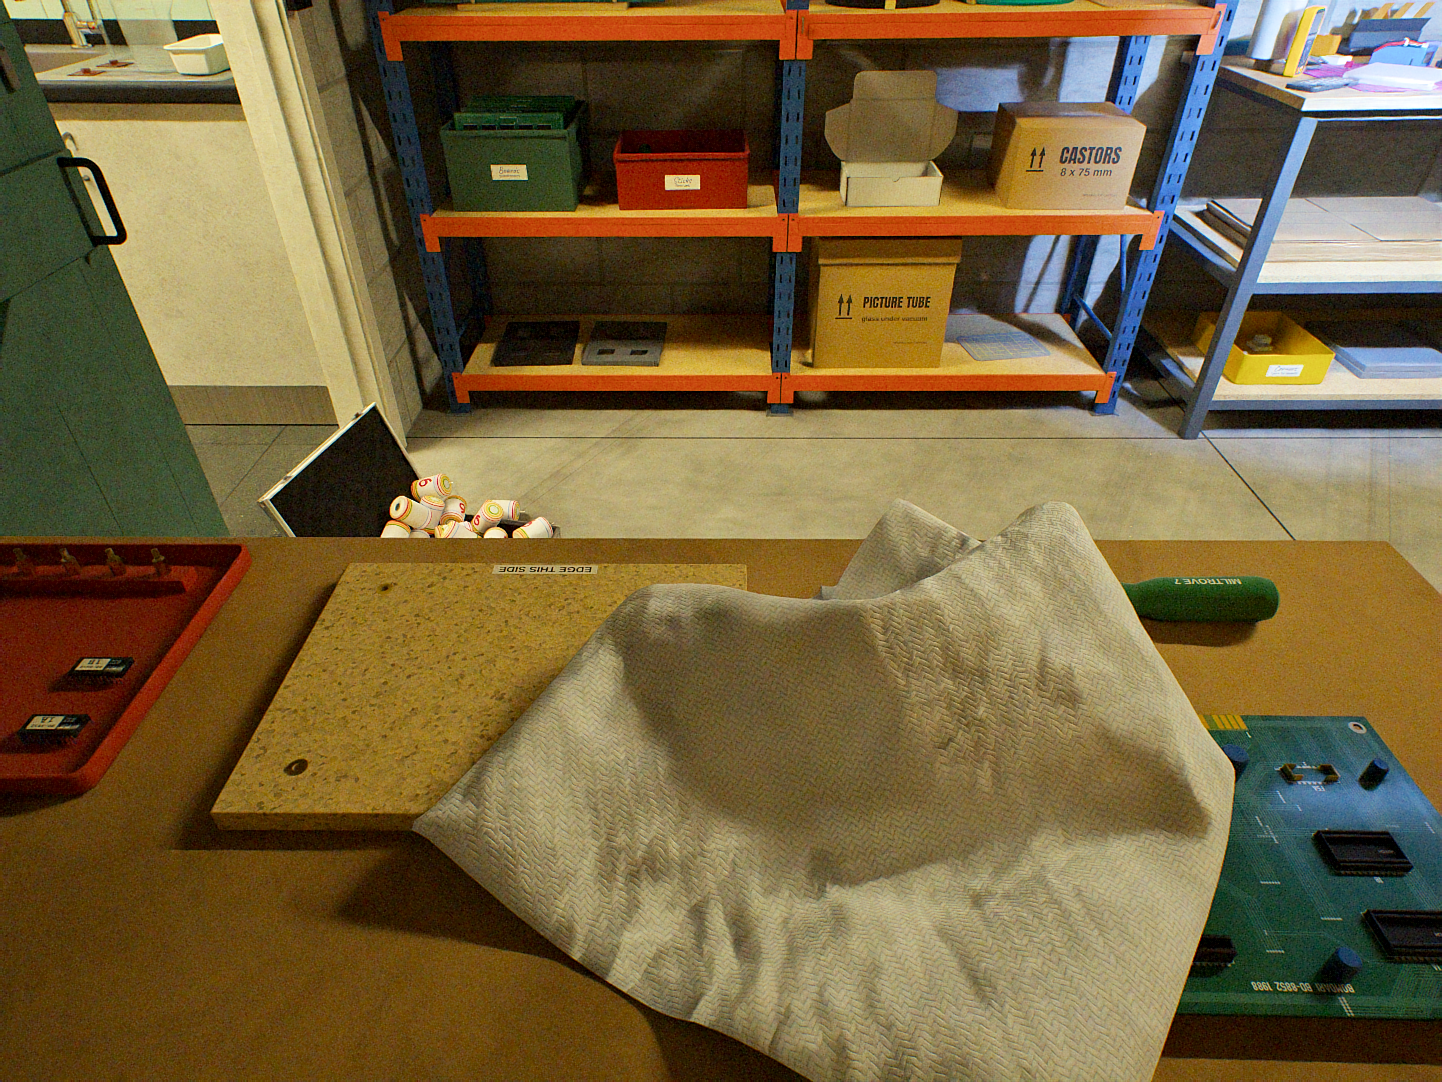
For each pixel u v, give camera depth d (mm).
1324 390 2430
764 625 446
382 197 2369
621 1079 354
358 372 2302
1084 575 463
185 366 2444
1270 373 2436
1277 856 417
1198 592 551
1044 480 2338
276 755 468
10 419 1074
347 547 638
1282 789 447
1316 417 2594
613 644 477
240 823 444
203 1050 365
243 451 2487
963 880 405
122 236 1205
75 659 544
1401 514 2202
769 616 448
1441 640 553
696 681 451
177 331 2382
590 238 2794
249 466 2423
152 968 393
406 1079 355
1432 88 1979
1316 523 2174
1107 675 427
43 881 427
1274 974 373
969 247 2793
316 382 2466
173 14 2442
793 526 2181
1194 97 2112
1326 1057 360
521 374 2576
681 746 441
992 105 2549
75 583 591
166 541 645
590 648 480
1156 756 412
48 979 390
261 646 556
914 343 2539
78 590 595
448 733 478
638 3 2217
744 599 463
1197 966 376
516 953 396
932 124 2375
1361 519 2186
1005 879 399
